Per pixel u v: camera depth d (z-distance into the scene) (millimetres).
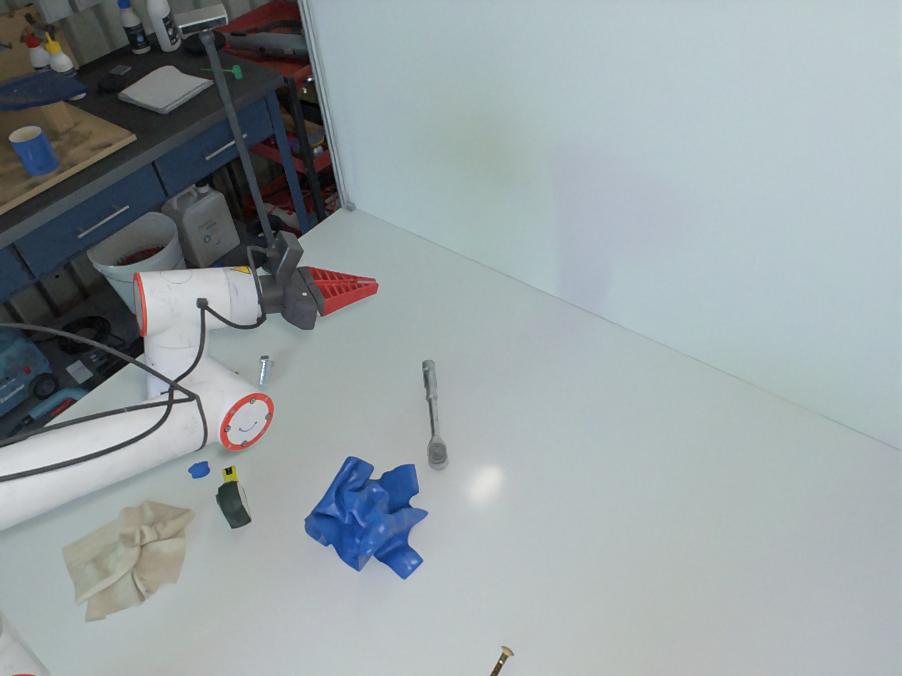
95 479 732
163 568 1207
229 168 2743
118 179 1809
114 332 2414
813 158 1058
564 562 1179
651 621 1104
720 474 1276
